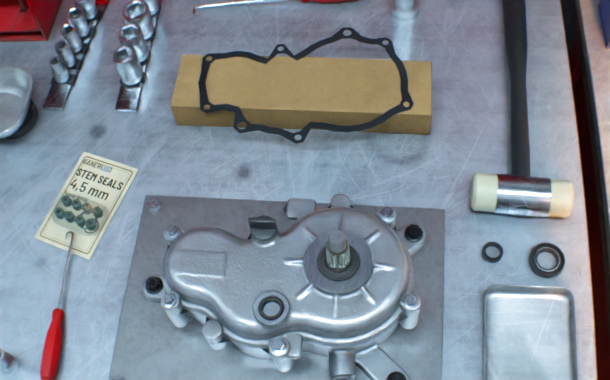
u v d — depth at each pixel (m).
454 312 0.707
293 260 0.656
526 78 0.834
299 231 0.672
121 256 0.760
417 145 0.800
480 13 0.886
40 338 0.722
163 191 0.794
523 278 0.718
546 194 0.719
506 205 0.727
